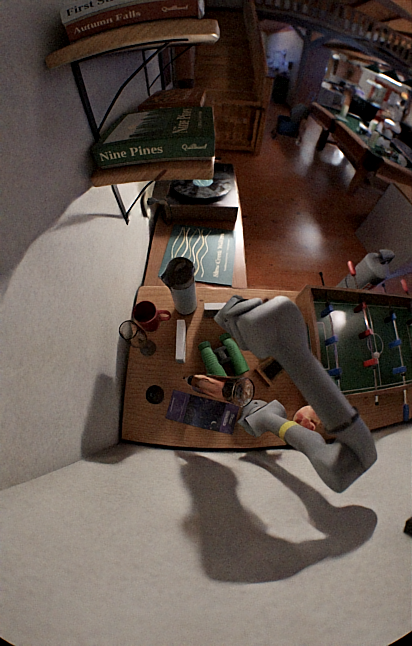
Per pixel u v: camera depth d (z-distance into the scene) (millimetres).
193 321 767
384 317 725
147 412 649
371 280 1074
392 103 915
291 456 513
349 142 1646
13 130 156
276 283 1669
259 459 515
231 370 701
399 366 642
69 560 88
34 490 194
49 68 144
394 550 65
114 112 420
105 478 321
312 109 2181
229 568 113
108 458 444
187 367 706
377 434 554
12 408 224
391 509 137
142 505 243
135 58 395
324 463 201
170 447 644
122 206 608
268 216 1964
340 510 187
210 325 761
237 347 691
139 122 392
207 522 209
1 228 200
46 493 200
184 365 709
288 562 110
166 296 806
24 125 171
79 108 277
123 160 381
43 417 293
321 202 2096
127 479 337
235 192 949
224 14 1393
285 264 1740
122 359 706
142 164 397
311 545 129
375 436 537
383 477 239
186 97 502
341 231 1921
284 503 248
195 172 389
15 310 247
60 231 340
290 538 153
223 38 1667
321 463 205
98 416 508
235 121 2042
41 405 293
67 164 311
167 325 762
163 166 389
